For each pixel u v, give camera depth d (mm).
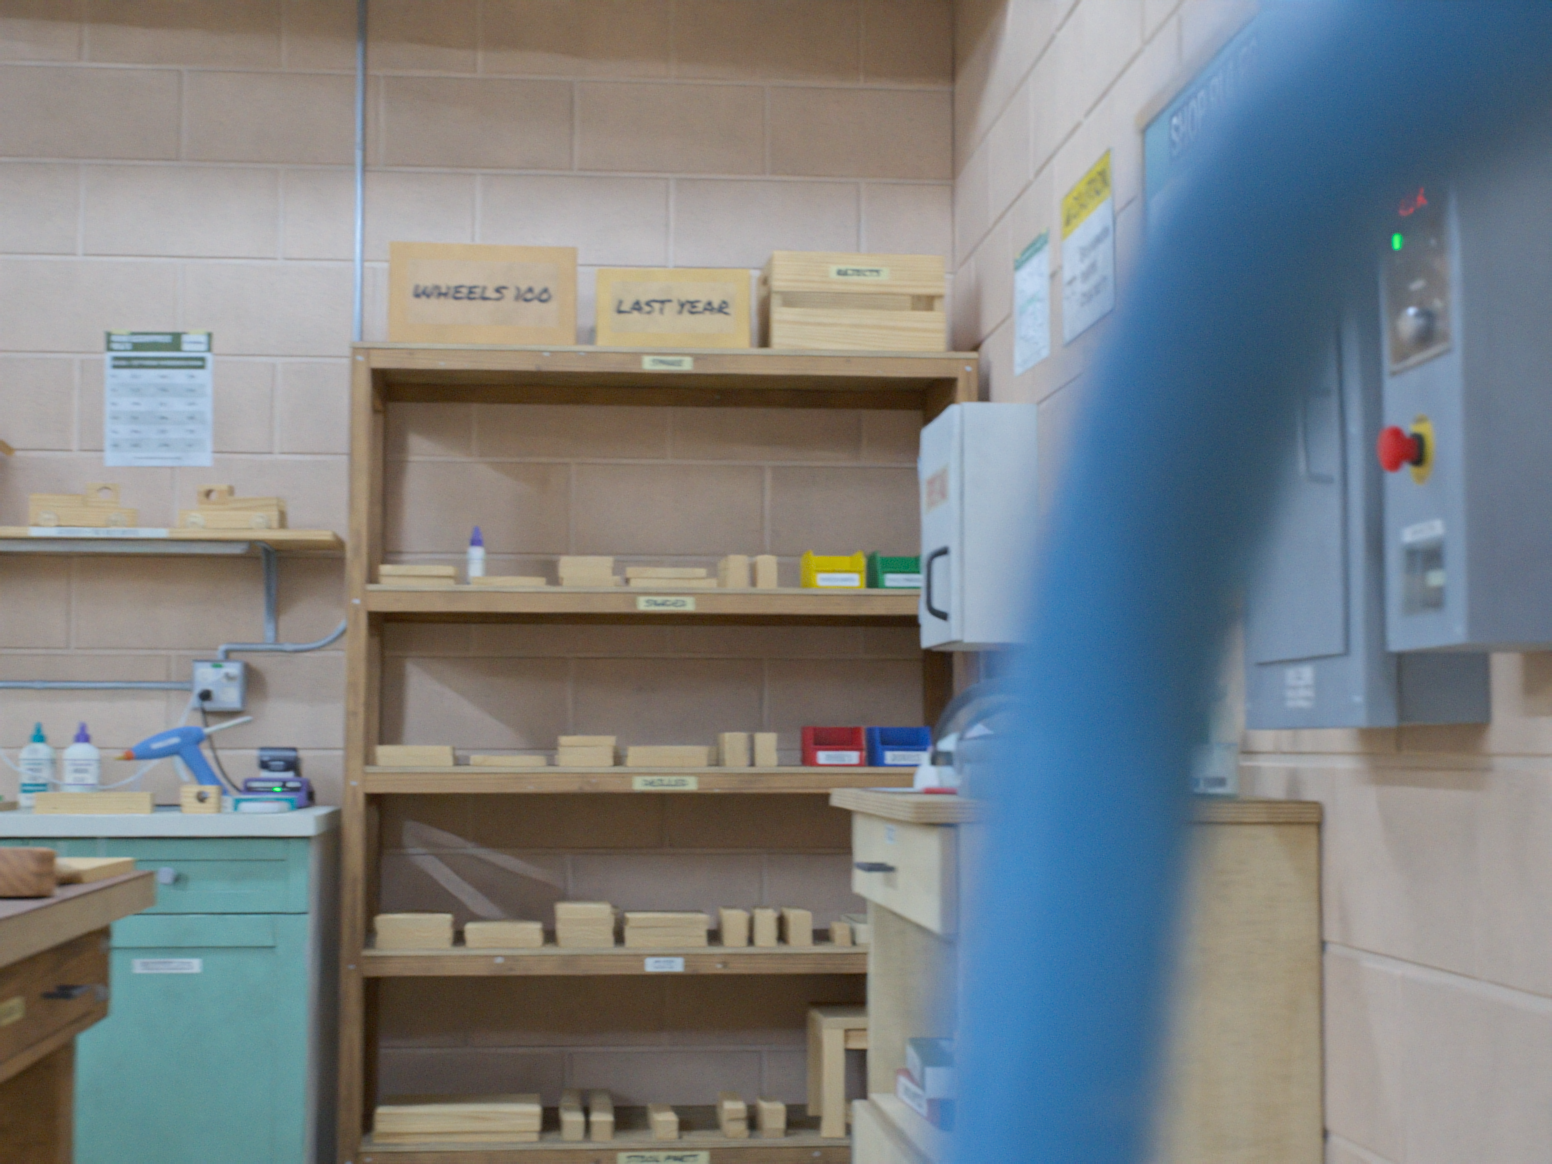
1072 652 300
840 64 5104
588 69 5053
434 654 4948
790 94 5090
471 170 5021
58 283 4923
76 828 4243
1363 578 2133
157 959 4270
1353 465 2160
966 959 311
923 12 5128
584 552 4986
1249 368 269
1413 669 2136
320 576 4933
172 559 4908
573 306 4602
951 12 5133
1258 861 2601
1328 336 265
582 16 5060
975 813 316
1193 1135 2575
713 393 5011
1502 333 1904
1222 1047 2584
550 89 5043
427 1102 4573
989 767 312
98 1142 4241
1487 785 2147
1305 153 226
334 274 4976
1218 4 3052
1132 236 271
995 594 4166
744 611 4548
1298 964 2597
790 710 5004
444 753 4504
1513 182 1913
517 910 4925
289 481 4940
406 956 4449
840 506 5041
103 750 4874
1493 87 193
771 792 4531
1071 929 304
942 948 3287
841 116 5097
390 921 4472
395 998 4891
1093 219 3745
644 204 5045
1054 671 302
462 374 4835
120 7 4972
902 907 2831
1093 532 293
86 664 4878
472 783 4480
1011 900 307
